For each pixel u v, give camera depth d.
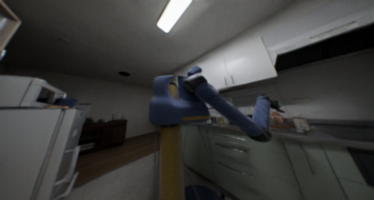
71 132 0.606
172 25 0.939
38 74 1.715
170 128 0.508
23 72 1.608
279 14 0.874
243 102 1.258
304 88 0.879
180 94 0.601
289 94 0.947
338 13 0.606
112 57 1.487
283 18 0.848
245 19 0.955
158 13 0.852
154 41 1.192
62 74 1.930
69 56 1.405
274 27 0.888
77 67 1.741
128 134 2.522
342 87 0.736
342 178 0.402
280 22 0.860
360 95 0.678
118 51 1.349
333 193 0.410
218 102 0.446
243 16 0.922
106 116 2.274
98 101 2.241
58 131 0.538
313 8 0.720
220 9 0.845
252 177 0.597
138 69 1.955
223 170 0.775
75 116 0.624
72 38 1.079
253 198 0.607
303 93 0.880
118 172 1.125
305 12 0.749
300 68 0.917
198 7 0.819
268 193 0.559
